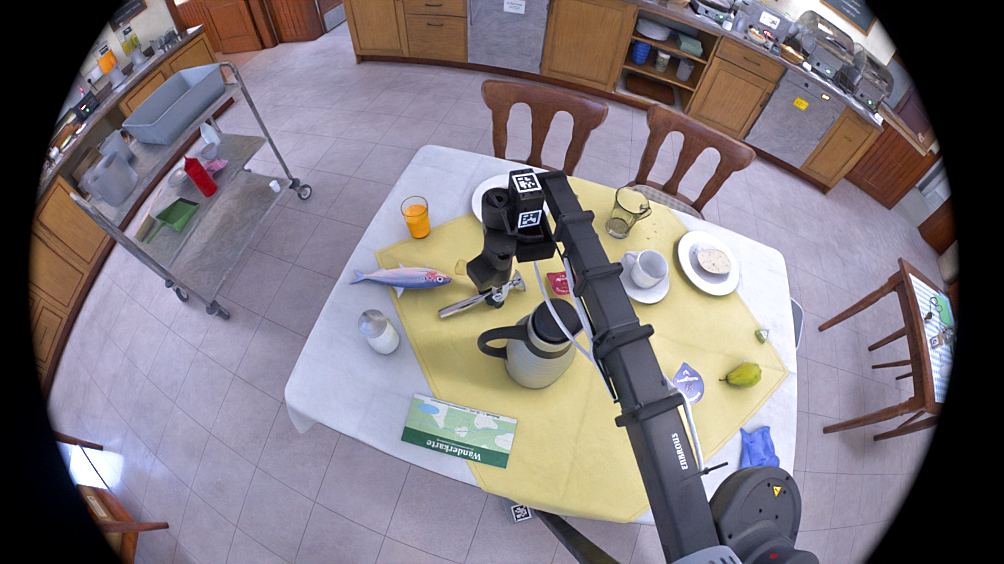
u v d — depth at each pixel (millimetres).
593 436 619
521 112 2281
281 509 1081
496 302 680
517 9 1930
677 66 2209
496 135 1247
